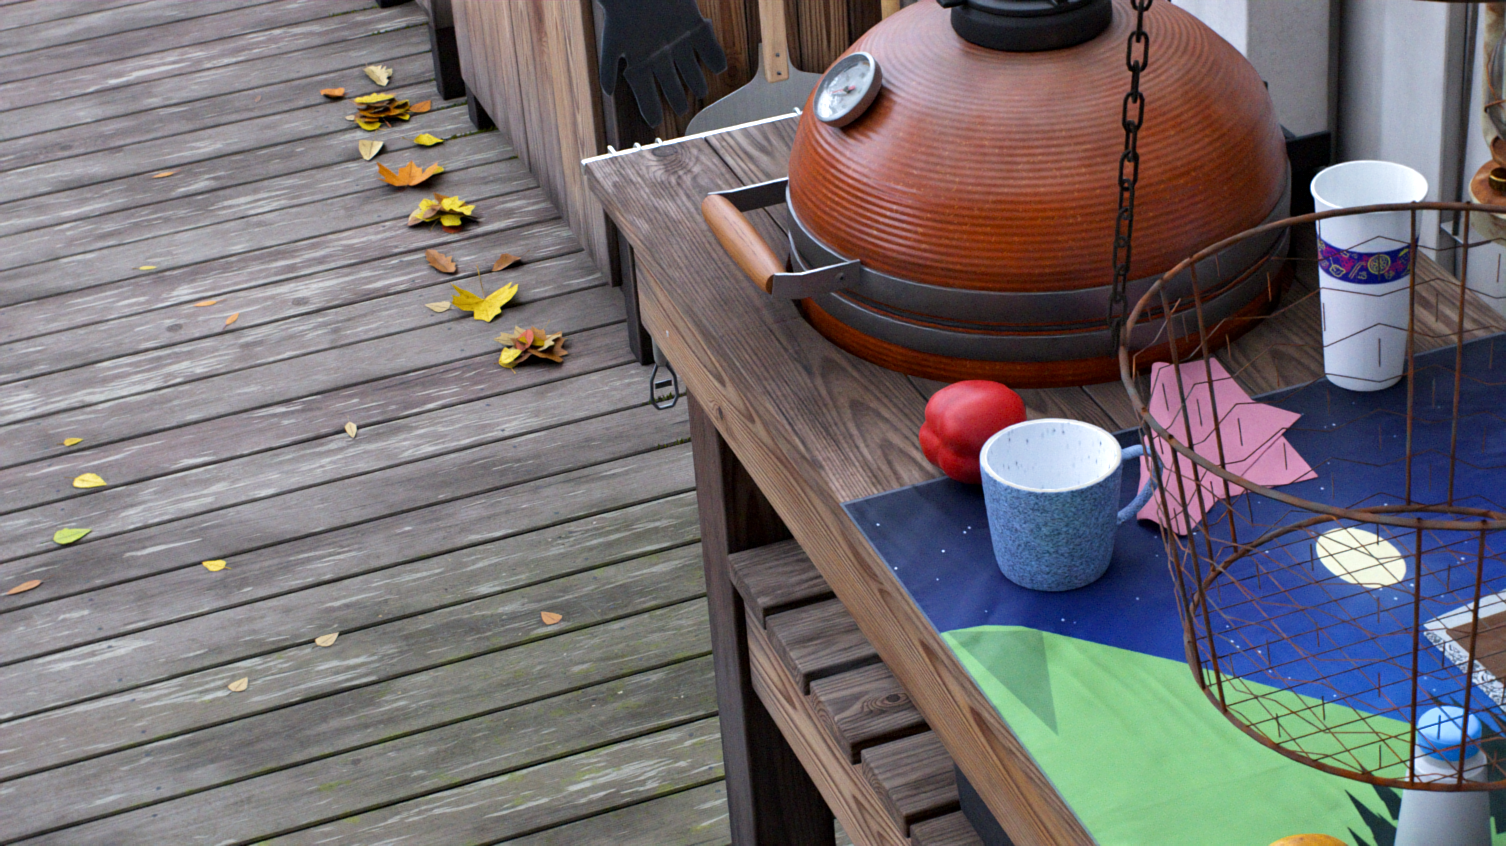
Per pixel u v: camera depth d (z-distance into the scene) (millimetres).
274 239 4830
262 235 4845
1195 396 2456
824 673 2825
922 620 2244
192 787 3617
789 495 2620
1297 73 3112
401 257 4745
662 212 2815
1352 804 2008
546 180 4628
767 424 2522
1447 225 2814
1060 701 2127
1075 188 2442
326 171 5029
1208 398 2457
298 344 4530
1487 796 1915
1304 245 2674
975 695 2167
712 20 4191
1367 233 2368
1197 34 2573
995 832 2536
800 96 4263
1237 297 2533
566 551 3998
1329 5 3087
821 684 2799
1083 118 2459
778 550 2994
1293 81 3115
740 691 3092
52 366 4523
